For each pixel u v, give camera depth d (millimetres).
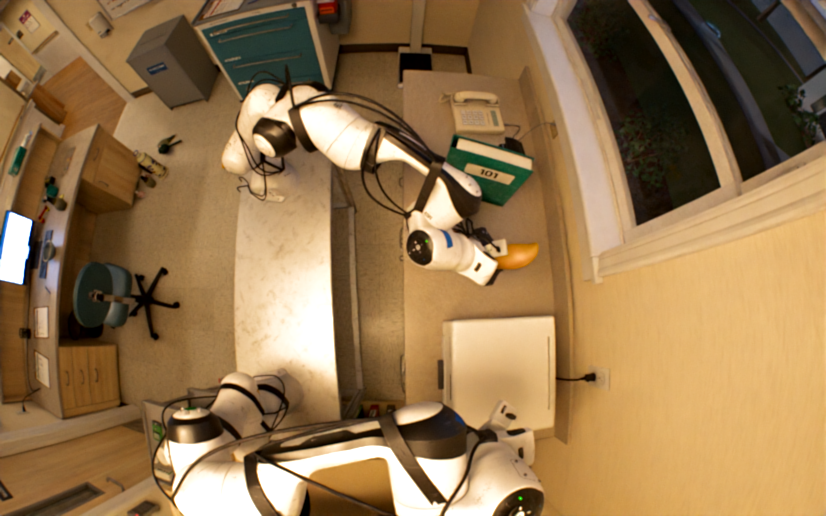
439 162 546
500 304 1040
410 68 2167
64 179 1168
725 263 381
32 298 991
